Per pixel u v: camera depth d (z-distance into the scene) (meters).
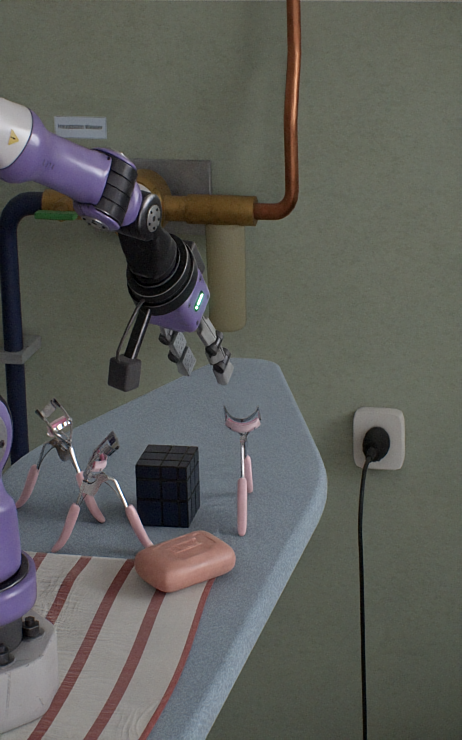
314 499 2.156
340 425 3.185
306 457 2.261
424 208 3.061
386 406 3.156
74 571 2.000
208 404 2.431
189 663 1.818
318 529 3.240
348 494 3.210
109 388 3.283
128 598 1.945
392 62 3.020
